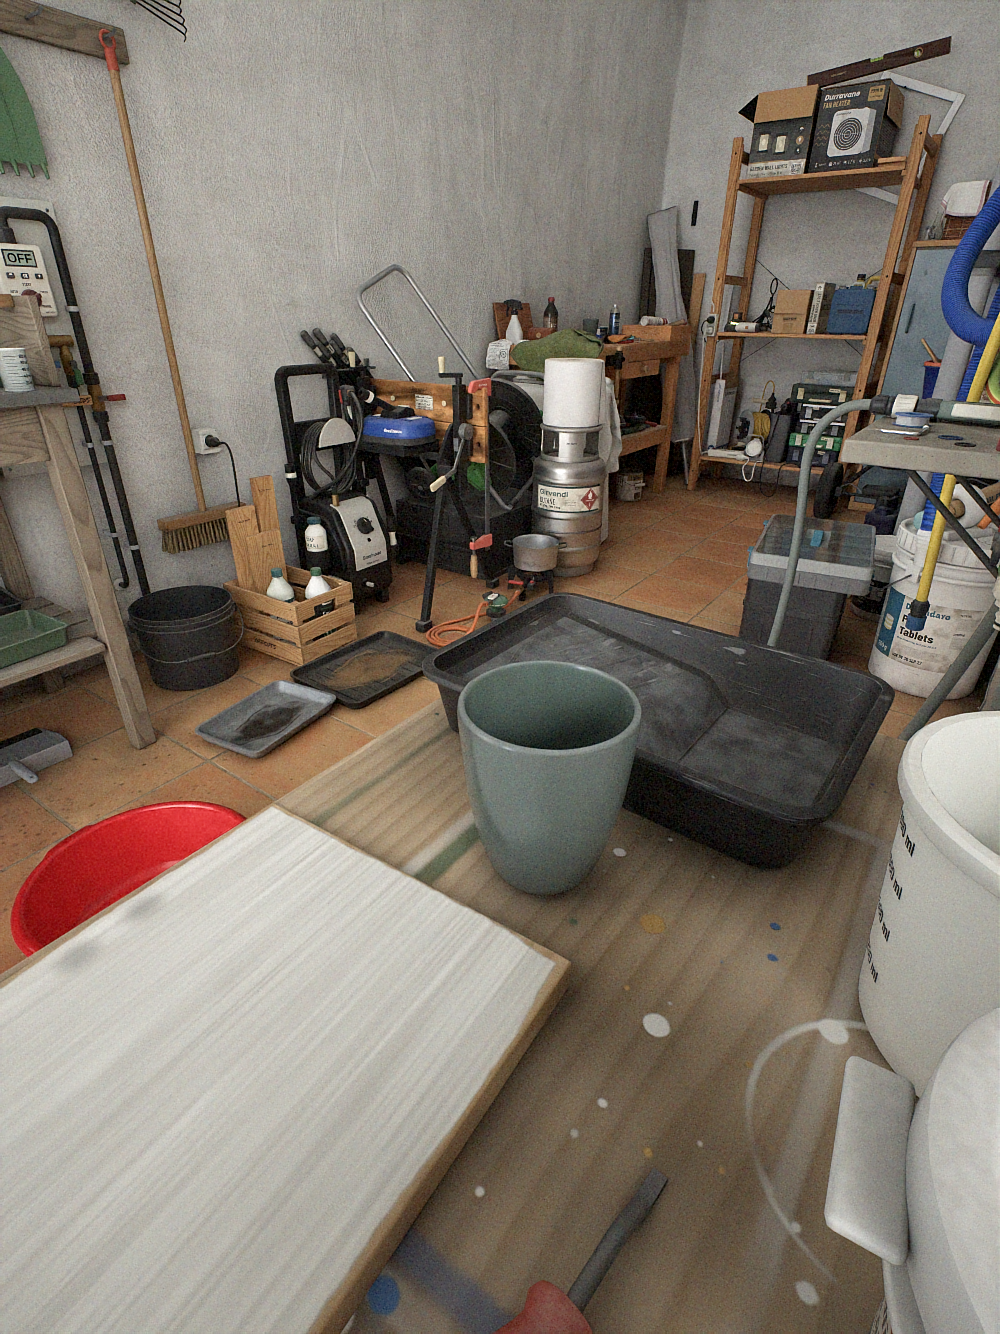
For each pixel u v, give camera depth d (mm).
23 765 1598
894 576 2009
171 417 2146
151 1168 218
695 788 354
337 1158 221
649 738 432
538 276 3448
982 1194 119
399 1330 196
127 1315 186
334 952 292
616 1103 253
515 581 2616
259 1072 246
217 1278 194
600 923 327
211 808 1340
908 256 3620
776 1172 233
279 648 2170
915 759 245
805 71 3617
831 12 3472
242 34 2003
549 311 3421
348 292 2550
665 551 3227
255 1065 248
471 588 2780
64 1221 205
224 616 2010
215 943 295
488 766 289
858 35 3448
